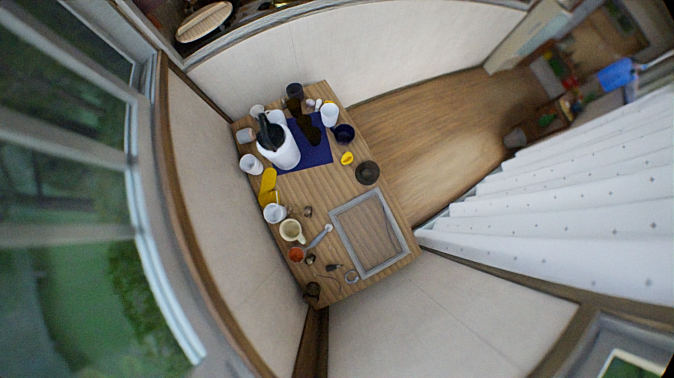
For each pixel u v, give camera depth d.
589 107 0.797
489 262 0.500
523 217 0.515
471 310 0.397
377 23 0.770
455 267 0.663
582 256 0.181
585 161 0.383
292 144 0.716
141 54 0.344
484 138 1.657
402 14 0.739
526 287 0.314
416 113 1.686
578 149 0.469
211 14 0.536
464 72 1.801
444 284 0.605
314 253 0.847
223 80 0.718
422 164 1.605
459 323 0.382
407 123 1.666
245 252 0.552
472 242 0.651
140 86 0.358
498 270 0.453
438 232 0.978
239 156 0.933
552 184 0.523
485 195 1.065
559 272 0.229
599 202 0.231
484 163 1.612
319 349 0.558
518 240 0.420
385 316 0.618
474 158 1.619
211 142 0.652
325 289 0.819
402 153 1.620
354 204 0.870
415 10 0.723
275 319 0.482
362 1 0.602
